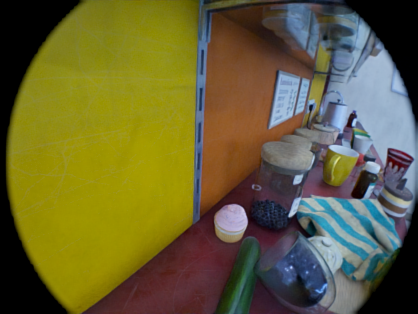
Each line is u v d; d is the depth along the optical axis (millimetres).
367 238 301
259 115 473
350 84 1685
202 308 218
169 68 201
